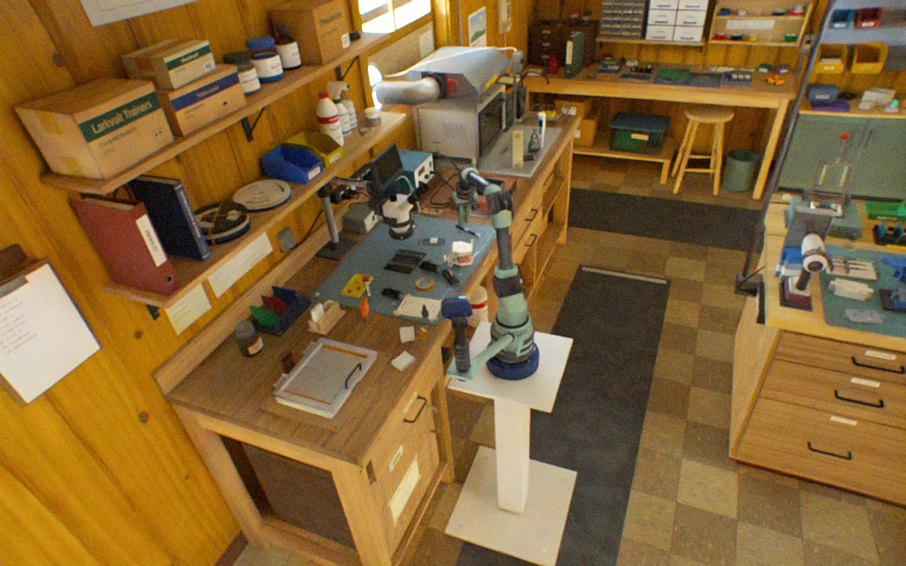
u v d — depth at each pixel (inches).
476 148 109.42
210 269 60.16
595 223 160.90
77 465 60.02
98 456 62.17
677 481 94.51
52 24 50.26
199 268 60.11
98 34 53.57
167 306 55.83
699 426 103.13
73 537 61.45
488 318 110.59
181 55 54.71
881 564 82.60
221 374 70.67
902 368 71.13
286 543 83.90
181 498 75.16
